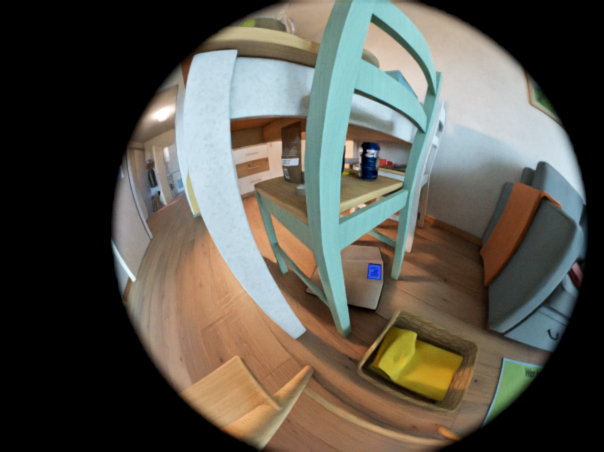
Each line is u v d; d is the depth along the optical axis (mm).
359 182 399
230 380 65
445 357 267
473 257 764
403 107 168
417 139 344
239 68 59
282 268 625
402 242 543
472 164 713
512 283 280
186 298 361
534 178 288
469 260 742
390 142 1010
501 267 396
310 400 204
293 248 814
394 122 397
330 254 231
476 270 660
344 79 89
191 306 343
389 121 372
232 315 403
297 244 848
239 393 54
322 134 121
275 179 442
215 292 466
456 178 847
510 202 436
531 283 172
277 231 954
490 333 313
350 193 311
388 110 342
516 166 453
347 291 555
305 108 172
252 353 300
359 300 520
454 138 716
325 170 152
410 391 221
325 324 457
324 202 175
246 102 101
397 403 192
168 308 245
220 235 137
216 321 349
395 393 175
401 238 539
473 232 898
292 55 84
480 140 585
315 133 127
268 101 123
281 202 270
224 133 94
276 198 285
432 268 706
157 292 256
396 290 598
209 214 117
